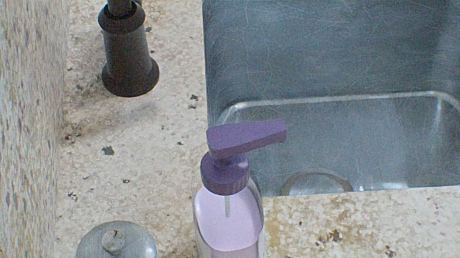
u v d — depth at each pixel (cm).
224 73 121.5
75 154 94.5
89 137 95.7
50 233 86.8
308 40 119.4
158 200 90.8
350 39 119.6
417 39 120.1
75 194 91.6
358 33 119.0
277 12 116.0
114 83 98.5
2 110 71.0
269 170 119.8
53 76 93.4
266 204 90.1
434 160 119.8
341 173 119.1
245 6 115.2
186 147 94.5
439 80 124.9
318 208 89.6
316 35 118.9
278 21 117.0
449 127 122.8
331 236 87.7
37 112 84.2
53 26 95.1
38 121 84.4
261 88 124.8
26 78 80.4
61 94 97.4
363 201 89.9
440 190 90.4
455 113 124.2
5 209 70.0
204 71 100.4
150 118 96.9
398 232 87.7
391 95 126.2
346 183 118.0
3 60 72.3
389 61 122.5
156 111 97.4
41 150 85.0
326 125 123.7
